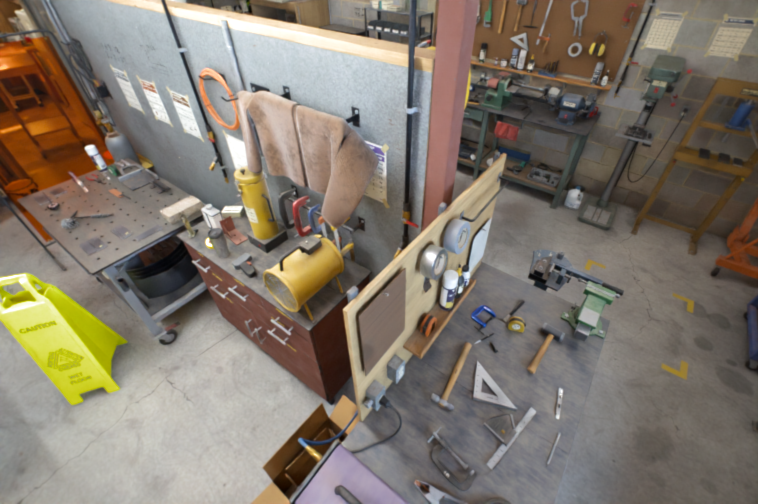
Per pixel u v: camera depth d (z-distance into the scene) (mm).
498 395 1480
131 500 1948
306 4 4730
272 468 1773
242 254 2113
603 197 3951
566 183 4075
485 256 3437
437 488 1241
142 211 2417
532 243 3588
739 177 3118
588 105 3465
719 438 2224
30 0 3810
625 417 2313
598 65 3469
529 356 1630
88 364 2234
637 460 2125
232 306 2410
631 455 2145
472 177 4529
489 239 3626
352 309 956
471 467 1291
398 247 1650
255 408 2327
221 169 2395
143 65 2324
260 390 2418
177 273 2630
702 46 3047
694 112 3310
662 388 2463
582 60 3587
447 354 1632
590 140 3965
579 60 3602
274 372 2517
